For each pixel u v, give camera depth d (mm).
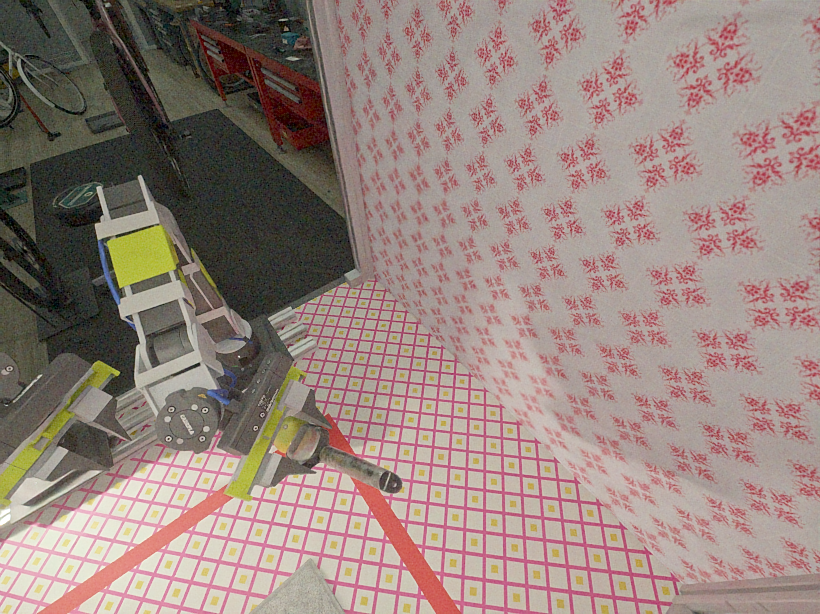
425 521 659
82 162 3444
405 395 827
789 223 263
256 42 2757
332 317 984
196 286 633
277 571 612
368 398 824
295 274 2321
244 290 2236
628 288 404
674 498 506
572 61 332
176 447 377
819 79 215
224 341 785
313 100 2578
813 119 226
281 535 648
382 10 499
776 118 241
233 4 3431
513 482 700
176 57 5473
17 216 2870
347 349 914
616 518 654
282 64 2387
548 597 581
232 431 381
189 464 733
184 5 4101
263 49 2612
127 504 684
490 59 402
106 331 2045
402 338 933
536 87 374
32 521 664
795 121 234
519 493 687
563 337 533
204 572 612
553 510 666
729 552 468
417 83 517
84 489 702
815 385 298
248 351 812
